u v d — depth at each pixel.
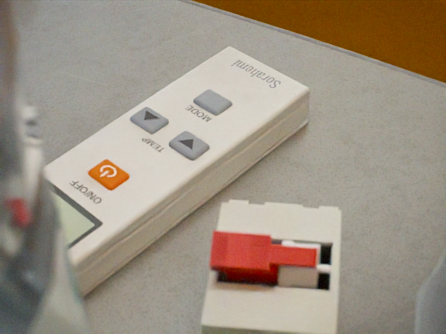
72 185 0.321
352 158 0.358
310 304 0.219
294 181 0.349
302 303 0.219
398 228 0.328
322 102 0.387
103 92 0.397
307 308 0.218
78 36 0.432
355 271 0.313
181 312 0.301
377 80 0.398
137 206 0.312
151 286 0.310
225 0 1.129
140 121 0.345
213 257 0.221
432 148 0.362
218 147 0.335
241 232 0.238
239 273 0.228
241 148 0.342
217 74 0.370
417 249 0.320
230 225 0.241
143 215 0.311
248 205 0.246
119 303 0.305
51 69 0.412
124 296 0.307
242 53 0.381
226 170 0.341
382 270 0.313
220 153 0.333
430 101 0.386
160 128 0.343
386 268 0.313
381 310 0.299
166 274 0.315
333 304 0.219
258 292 0.223
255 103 0.355
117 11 0.449
